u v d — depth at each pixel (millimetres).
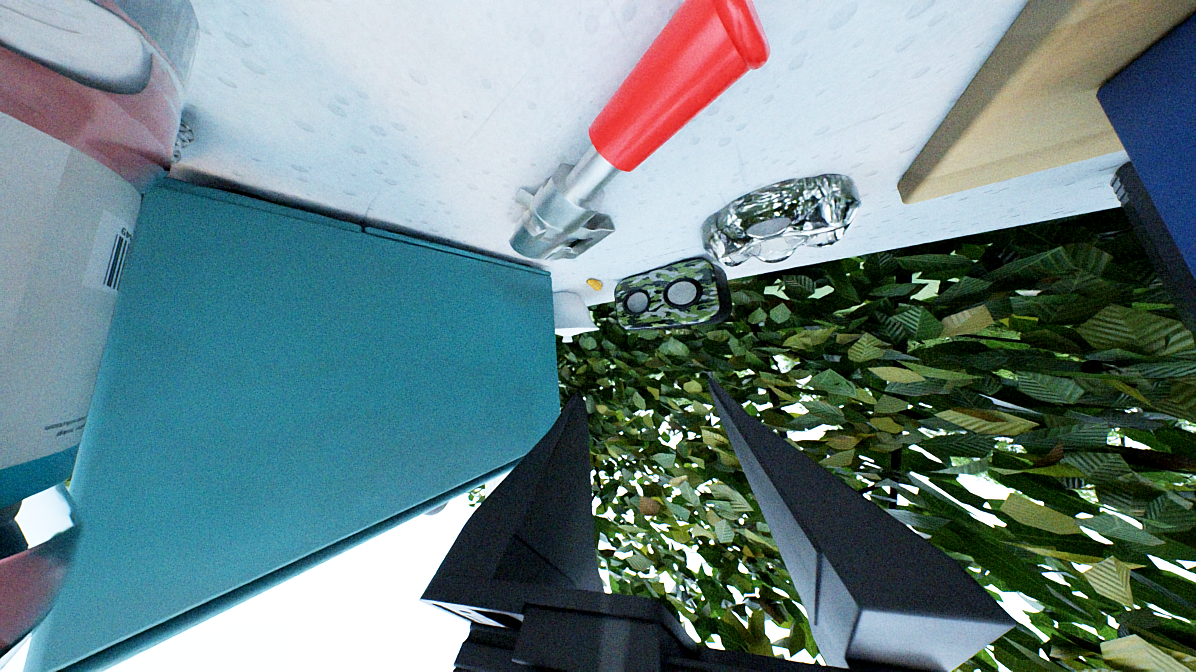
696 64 52
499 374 167
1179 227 56
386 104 72
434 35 57
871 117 86
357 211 125
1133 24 51
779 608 424
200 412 83
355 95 69
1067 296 225
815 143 96
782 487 61
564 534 85
